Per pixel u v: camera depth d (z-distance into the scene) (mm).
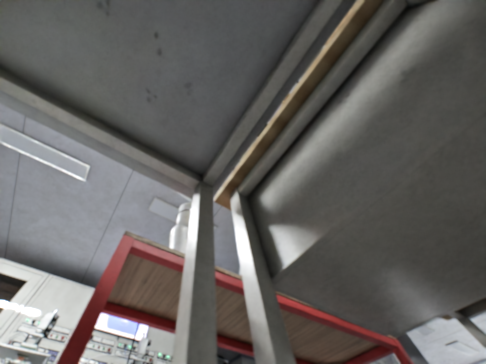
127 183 2530
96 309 397
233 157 578
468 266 389
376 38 447
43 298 2783
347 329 756
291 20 425
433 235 351
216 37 440
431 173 291
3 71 467
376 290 429
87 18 425
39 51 455
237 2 411
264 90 456
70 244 3067
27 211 2761
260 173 614
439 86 297
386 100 367
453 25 321
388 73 392
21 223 2868
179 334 260
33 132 2219
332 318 749
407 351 2208
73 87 491
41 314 2650
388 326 501
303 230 397
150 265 630
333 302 452
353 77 479
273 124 580
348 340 858
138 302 730
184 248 830
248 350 852
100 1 412
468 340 4446
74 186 2558
